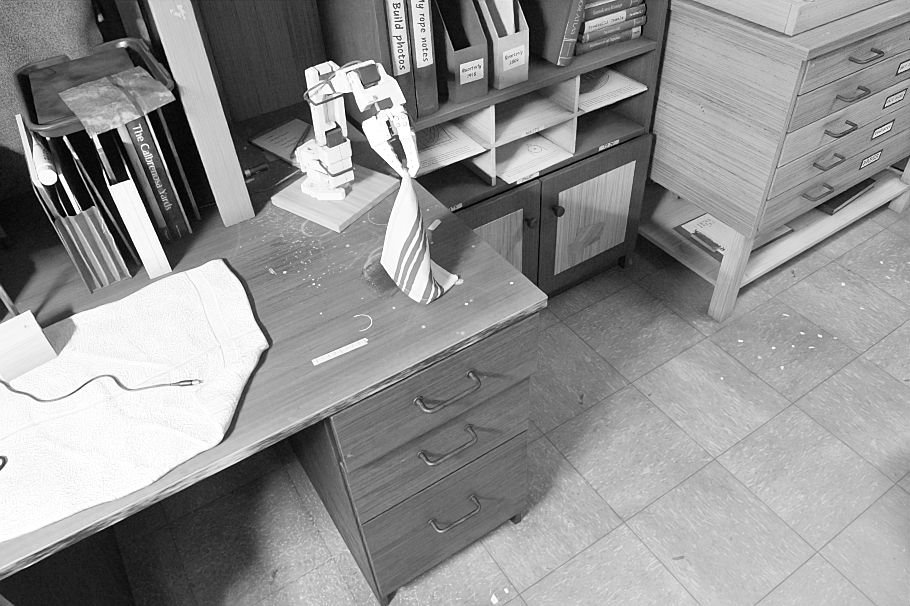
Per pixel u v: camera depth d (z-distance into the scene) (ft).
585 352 6.431
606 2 5.248
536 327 3.565
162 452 2.838
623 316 6.761
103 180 4.554
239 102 5.007
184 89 3.460
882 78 5.529
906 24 5.252
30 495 2.714
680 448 5.583
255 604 4.794
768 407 5.839
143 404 3.047
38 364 3.250
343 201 4.101
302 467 5.639
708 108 5.648
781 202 5.760
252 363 3.154
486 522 4.710
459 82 4.816
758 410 5.822
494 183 5.530
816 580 4.699
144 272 3.784
